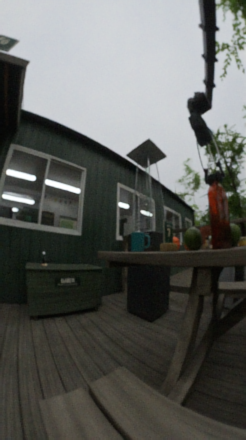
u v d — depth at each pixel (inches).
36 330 36.45
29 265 48.83
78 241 83.25
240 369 14.97
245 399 7.41
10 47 18.46
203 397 13.23
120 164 118.23
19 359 20.26
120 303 77.74
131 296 63.28
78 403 5.84
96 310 64.61
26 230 61.13
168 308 63.16
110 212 104.21
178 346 11.62
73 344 34.91
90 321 52.83
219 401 10.53
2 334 25.72
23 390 12.51
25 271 58.14
